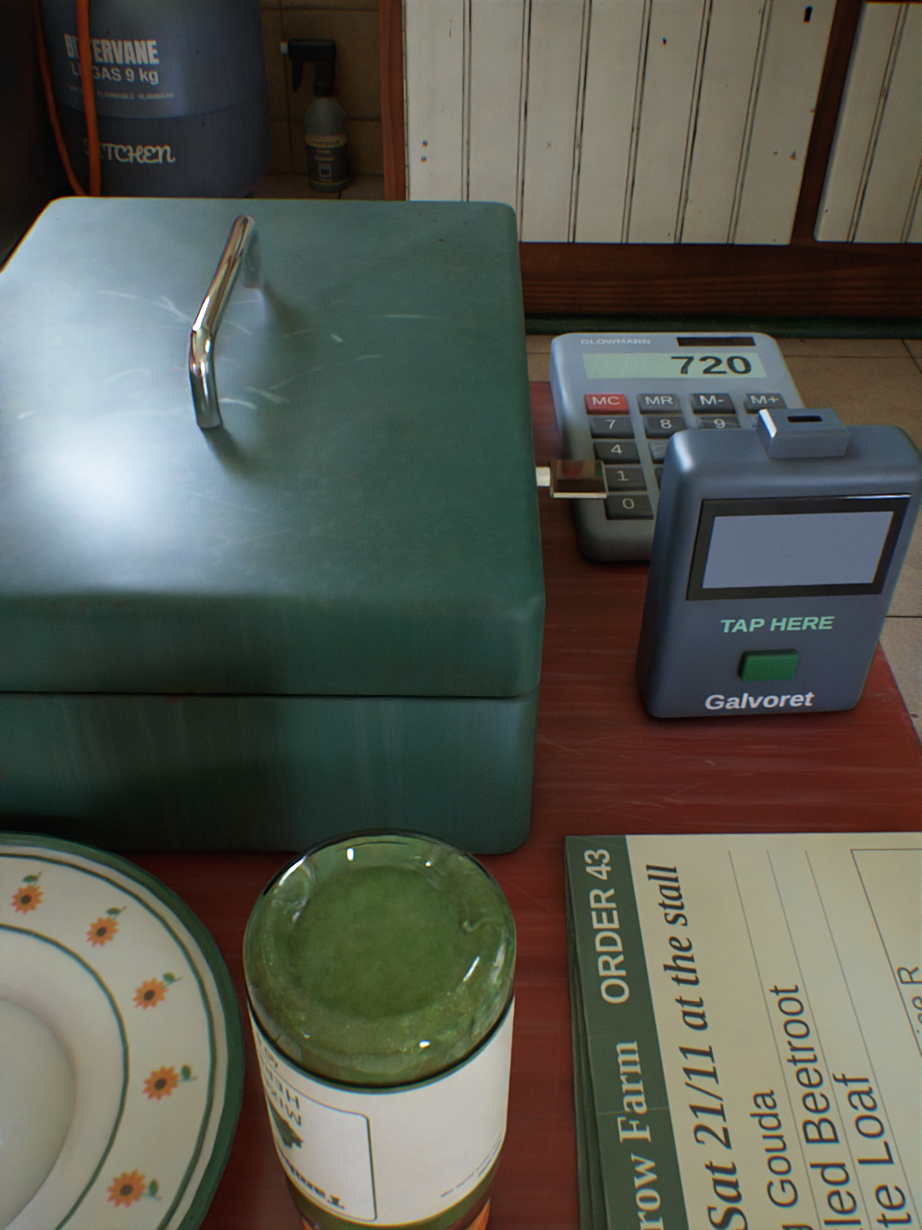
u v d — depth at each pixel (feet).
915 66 4.366
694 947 0.976
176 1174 0.778
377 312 1.242
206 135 5.465
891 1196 0.822
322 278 1.306
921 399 4.681
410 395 1.108
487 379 1.133
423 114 4.485
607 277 4.972
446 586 0.887
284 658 0.900
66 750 0.967
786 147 4.556
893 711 1.206
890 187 4.653
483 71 4.384
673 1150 0.845
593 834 1.079
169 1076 0.835
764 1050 0.906
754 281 4.980
